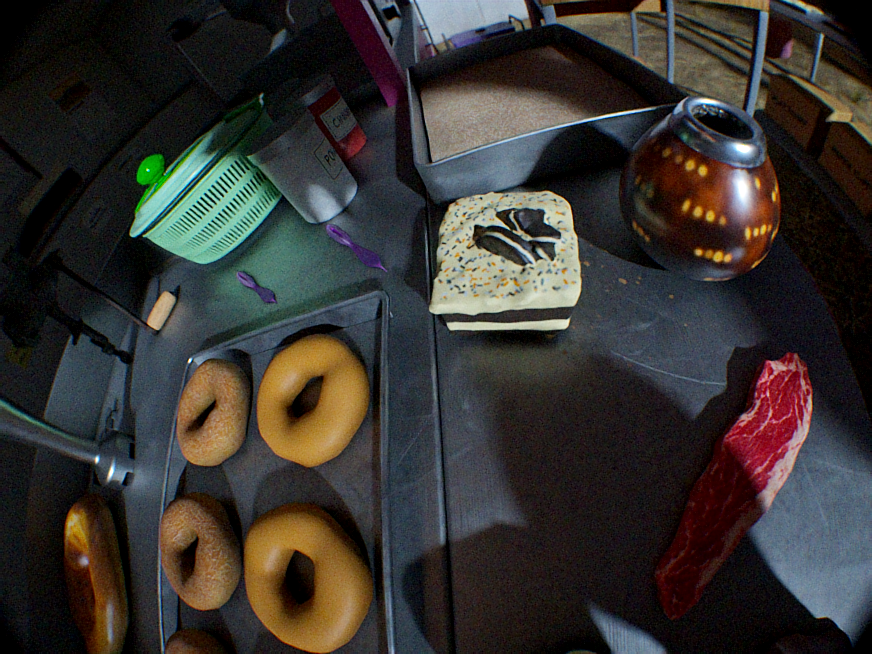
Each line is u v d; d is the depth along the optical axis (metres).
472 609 0.127
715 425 0.123
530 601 0.121
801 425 0.094
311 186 0.277
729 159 0.090
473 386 0.182
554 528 0.134
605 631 0.101
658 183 0.120
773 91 0.786
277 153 0.239
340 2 0.268
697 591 0.087
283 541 0.151
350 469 0.181
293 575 0.160
